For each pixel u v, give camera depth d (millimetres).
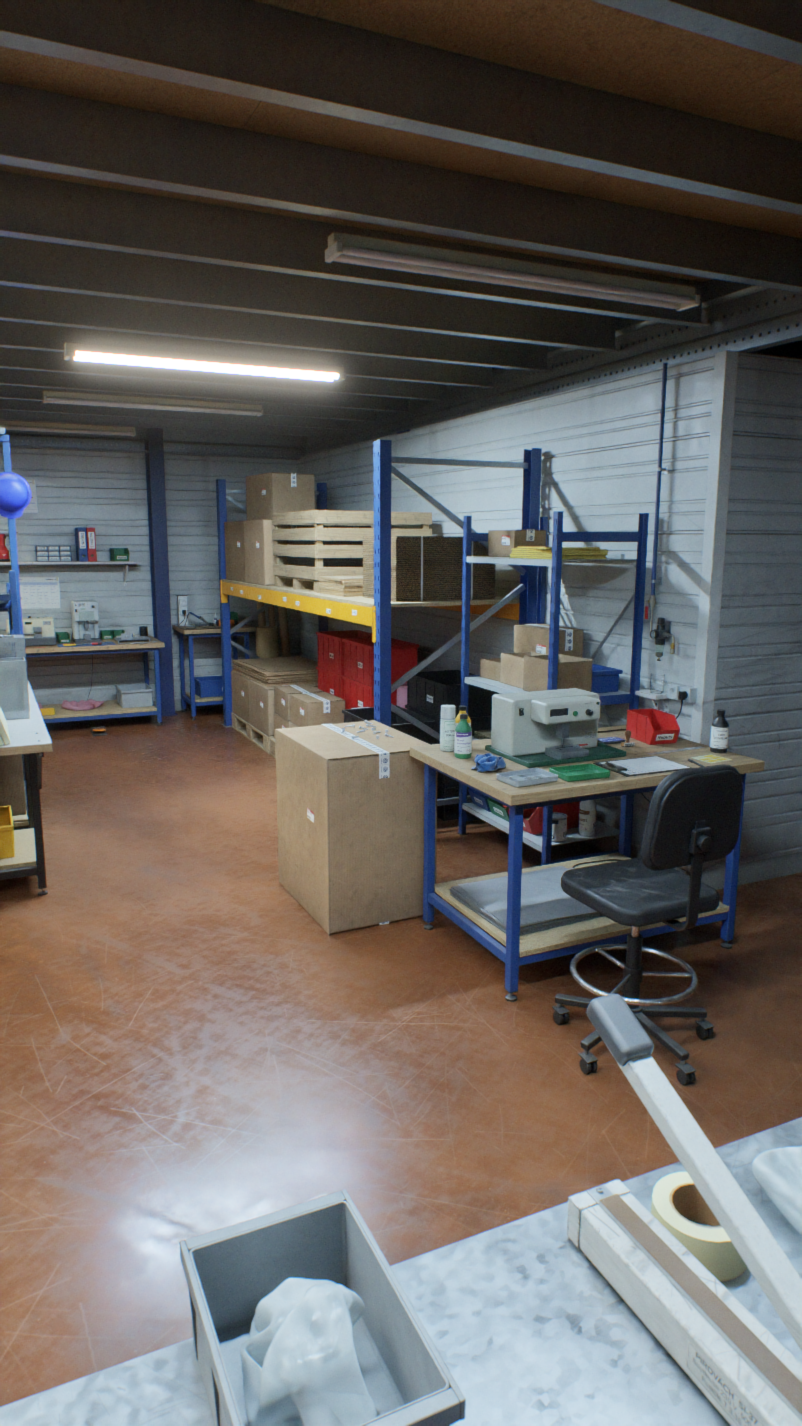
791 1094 2923
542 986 3626
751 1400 887
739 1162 1316
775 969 3777
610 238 3276
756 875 4741
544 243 3168
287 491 7688
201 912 4333
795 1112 2831
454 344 5177
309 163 2788
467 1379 974
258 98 2084
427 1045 3199
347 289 4210
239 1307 1034
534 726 3853
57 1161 2596
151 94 2480
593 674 4705
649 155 2546
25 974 3710
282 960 3842
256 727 7849
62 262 3698
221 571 8366
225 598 8420
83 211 3124
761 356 4180
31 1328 2047
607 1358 1000
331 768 3948
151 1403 946
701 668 4371
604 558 4606
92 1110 2828
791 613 4527
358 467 8057
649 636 4697
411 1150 2648
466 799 5454
